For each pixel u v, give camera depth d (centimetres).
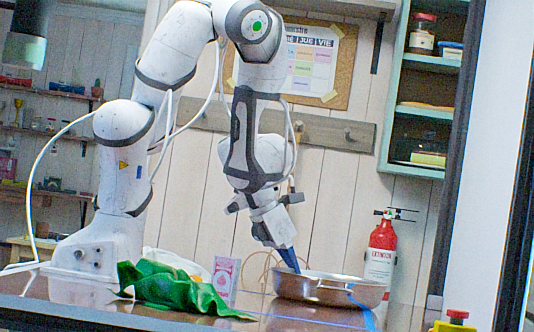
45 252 648.9
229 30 279.7
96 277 275.6
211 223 391.5
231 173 300.3
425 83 389.1
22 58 150.7
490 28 325.1
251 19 278.1
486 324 255.4
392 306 329.9
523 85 254.5
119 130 272.7
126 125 272.9
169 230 392.0
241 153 298.5
